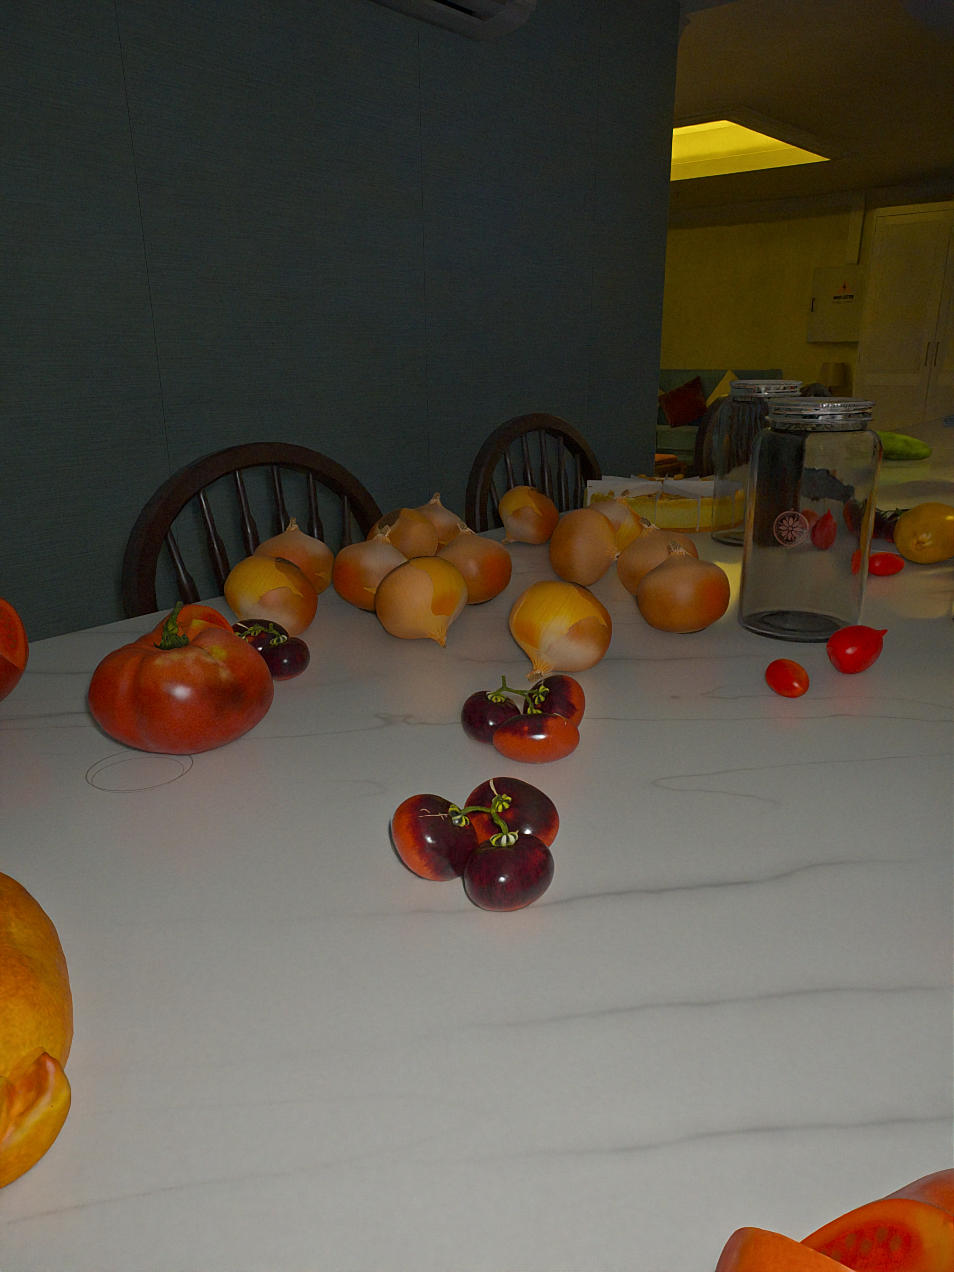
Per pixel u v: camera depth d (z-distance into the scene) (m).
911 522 1.111
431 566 0.821
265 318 2.375
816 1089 0.345
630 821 0.534
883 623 0.904
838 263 8.144
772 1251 0.194
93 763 0.614
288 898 0.463
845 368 8.305
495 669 0.784
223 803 0.559
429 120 2.689
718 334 8.935
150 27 2.024
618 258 3.568
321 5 2.344
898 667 0.783
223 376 2.310
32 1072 0.315
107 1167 0.315
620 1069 0.354
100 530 2.133
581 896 0.462
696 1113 0.334
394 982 0.402
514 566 1.145
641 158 3.564
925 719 0.676
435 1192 0.304
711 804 0.553
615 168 3.444
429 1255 0.284
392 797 0.564
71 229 1.967
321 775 0.594
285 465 1.421
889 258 7.264
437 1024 0.377
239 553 2.443
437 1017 0.381
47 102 1.890
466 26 2.647
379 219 2.610
